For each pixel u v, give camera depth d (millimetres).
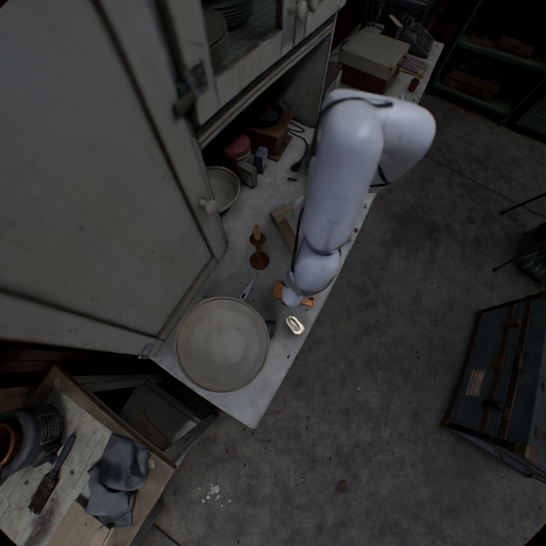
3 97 155
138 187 324
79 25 171
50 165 204
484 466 1185
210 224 559
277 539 1075
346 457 1225
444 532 1079
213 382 566
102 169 258
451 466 1189
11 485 538
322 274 423
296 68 773
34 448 494
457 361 1407
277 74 504
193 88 299
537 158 2099
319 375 1395
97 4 173
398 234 1738
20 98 163
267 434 1276
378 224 1766
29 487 537
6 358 526
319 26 508
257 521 1106
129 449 562
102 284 345
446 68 2499
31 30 151
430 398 1331
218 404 592
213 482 1175
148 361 1307
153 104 266
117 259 353
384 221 1777
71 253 271
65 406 612
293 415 1315
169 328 621
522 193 1924
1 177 174
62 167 215
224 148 750
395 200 1850
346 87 1206
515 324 1147
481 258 1675
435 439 1245
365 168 270
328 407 1329
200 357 611
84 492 537
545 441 808
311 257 413
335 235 347
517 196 1910
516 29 1875
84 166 236
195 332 624
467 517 1101
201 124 361
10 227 196
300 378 1390
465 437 1183
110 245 327
